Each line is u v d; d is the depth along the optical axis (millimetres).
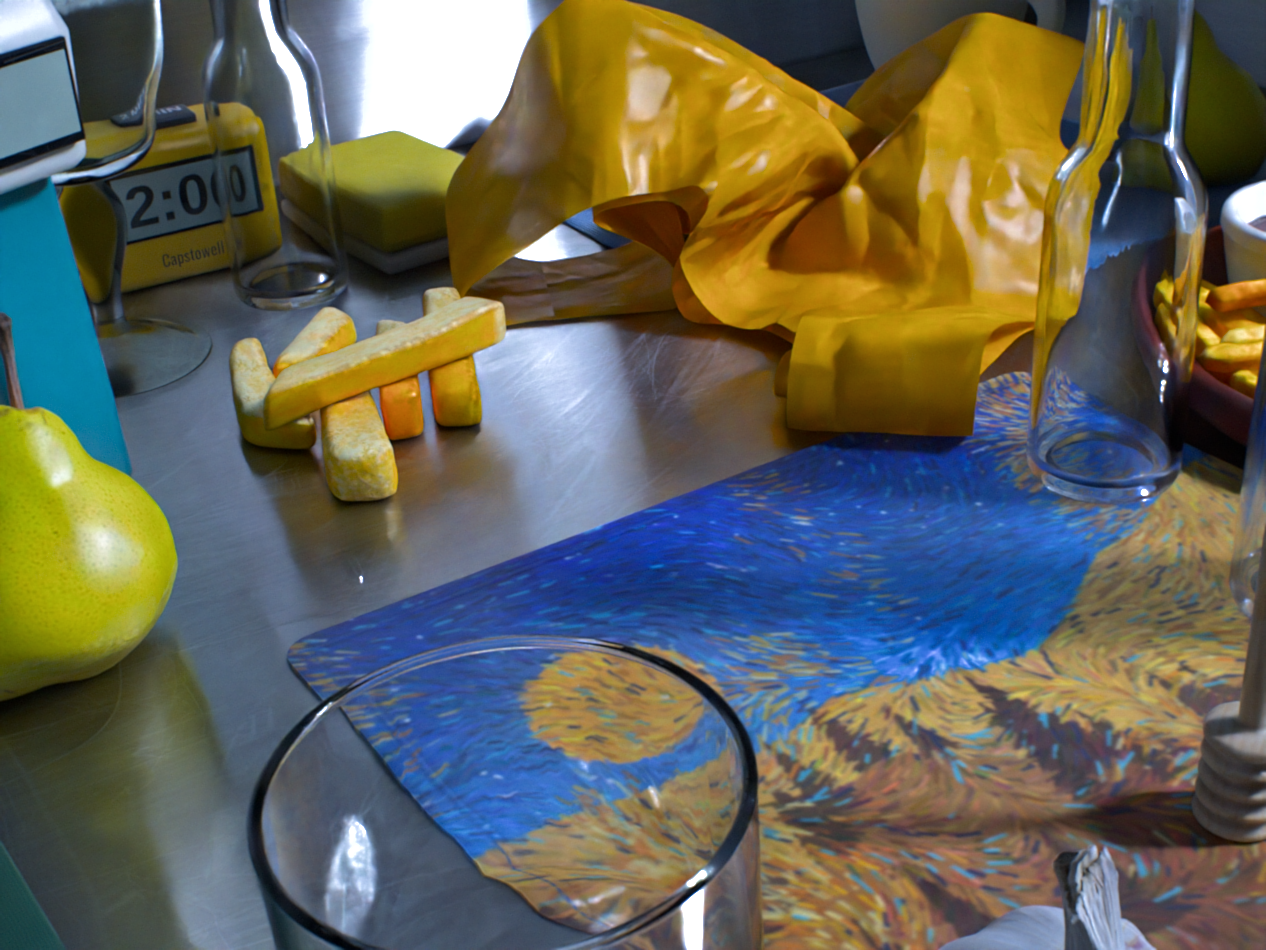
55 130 492
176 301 700
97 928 383
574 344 641
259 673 466
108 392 551
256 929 380
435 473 560
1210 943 358
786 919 372
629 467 556
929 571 489
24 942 346
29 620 435
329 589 502
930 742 422
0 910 354
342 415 562
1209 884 373
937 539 504
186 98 769
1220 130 714
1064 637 457
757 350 628
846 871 384
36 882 397
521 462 563
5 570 435
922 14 815
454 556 514
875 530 511
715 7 906
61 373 535
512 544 518
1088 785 404
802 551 503
